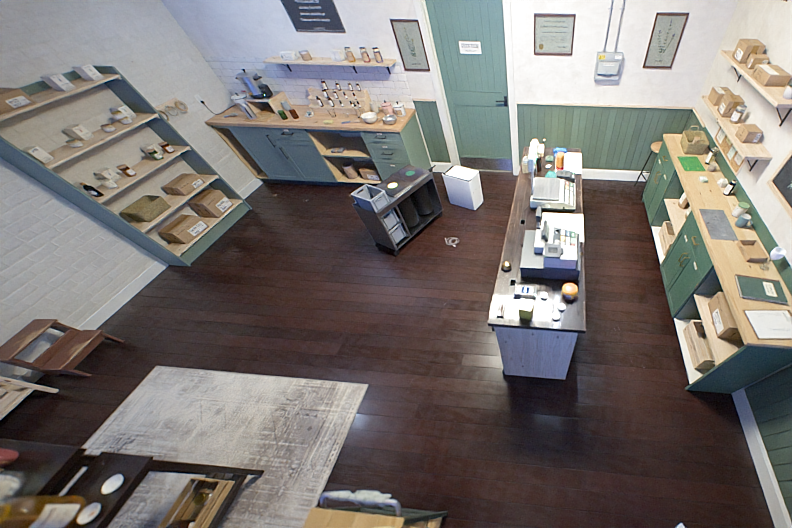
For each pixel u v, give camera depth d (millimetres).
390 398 2445
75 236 2704
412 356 2675
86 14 2678
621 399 2433
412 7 3028
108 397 2459
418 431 2289
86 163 2738
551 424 2317
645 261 3387
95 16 2731
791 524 1817
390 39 3264
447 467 2140
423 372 2582
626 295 3090
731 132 2445
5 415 2373
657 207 3400
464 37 3272
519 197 2607
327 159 3994
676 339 2771
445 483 2080
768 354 1822
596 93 3517
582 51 3201
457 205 4045
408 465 2149
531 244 2078
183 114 3419
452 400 2433
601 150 4070
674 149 3119
